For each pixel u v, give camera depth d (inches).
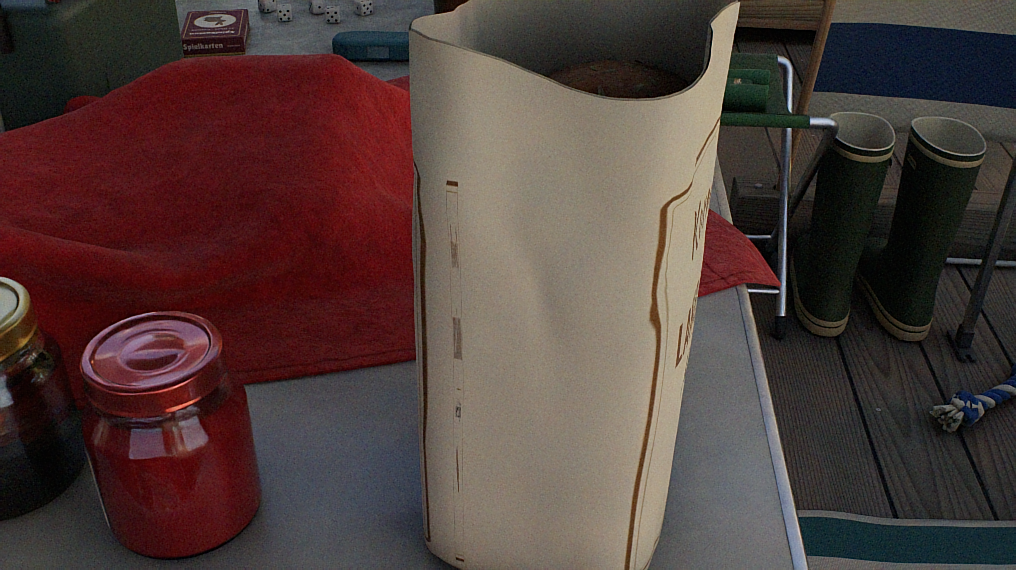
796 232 80.46
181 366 16.77
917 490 58.50
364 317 24.49
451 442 16.04
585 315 14.02
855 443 61.90
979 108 76.11
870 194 64.80
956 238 79.55
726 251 27.32
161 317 17.93
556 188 13.21
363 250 25.47
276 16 43.92
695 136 13.06
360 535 18.69
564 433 15.27
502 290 14.18
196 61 27.26
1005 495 58.17
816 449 61.41
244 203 24.93
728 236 28.00
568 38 17.86
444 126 13.12
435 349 15.23
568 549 16.60
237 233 24.51
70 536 18.51
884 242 76.51
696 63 17.45
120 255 23.29
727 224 28.58
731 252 27.28
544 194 13.29
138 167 26.08
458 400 15.55
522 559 17.04
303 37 41.64
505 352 14.79
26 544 18.32
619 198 13.00
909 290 69.20
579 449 15.36
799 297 72.72
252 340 23.63
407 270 25.94
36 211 24.89
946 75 76.00
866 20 74.35
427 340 15.26
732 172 93.17
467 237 13.82
